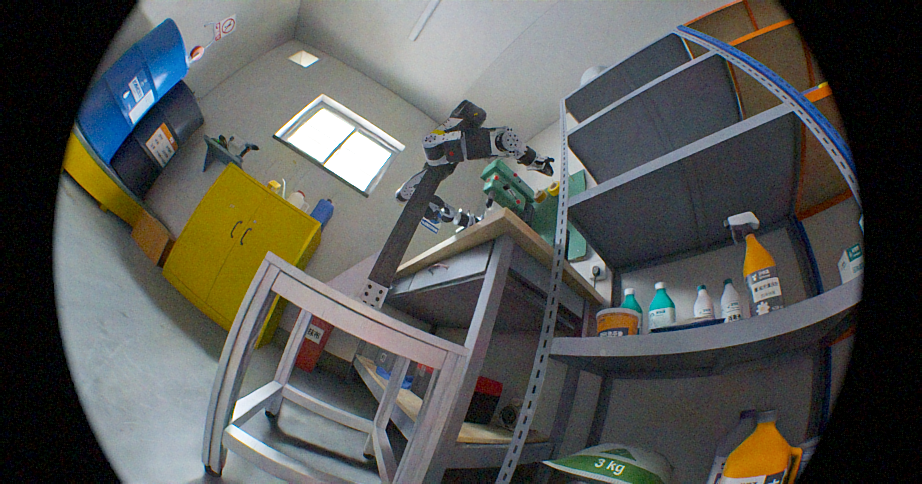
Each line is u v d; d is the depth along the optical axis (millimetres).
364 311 351
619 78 859
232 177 1015
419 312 1571
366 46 1902
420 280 1117
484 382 762
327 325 1312
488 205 1393
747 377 237
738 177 305
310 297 321
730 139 256
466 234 786
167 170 834
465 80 2114
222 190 963
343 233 1820
